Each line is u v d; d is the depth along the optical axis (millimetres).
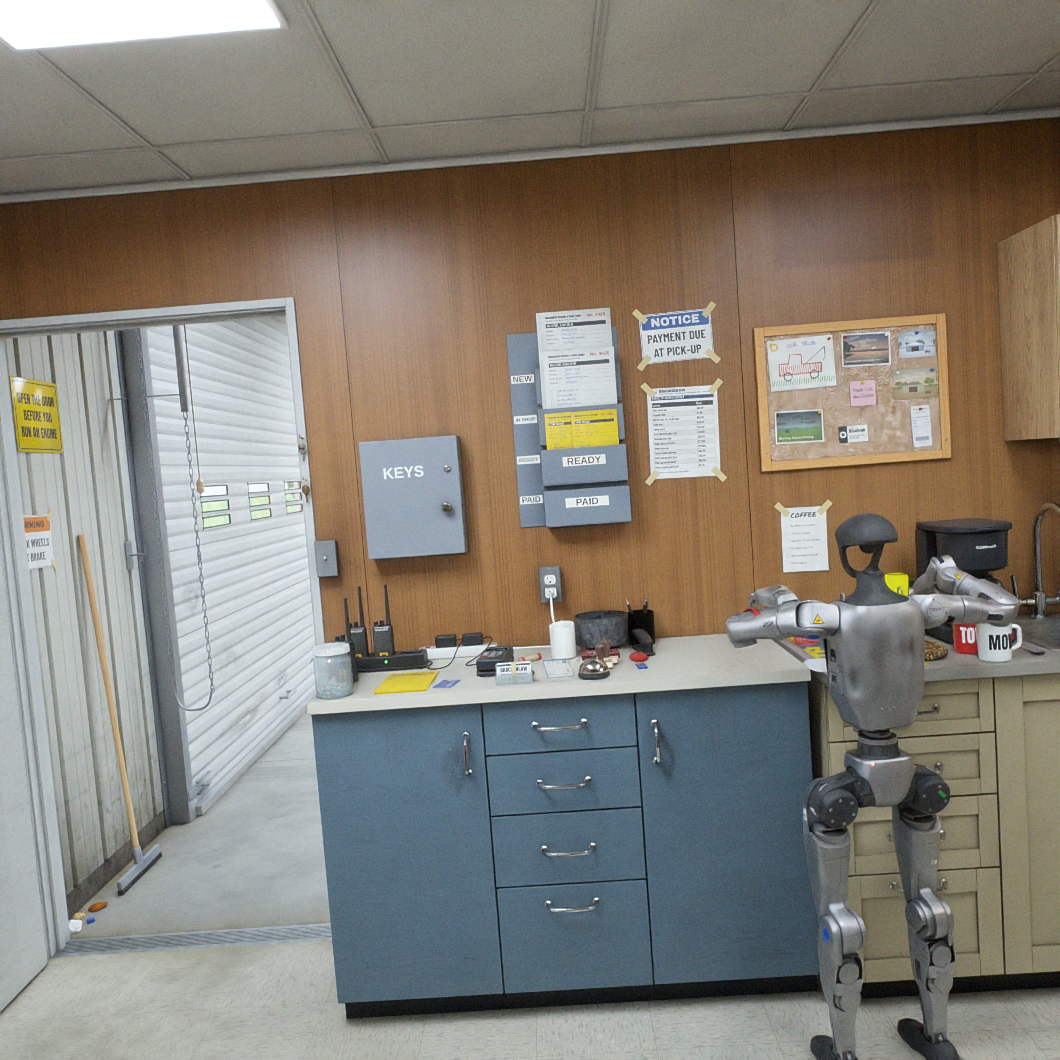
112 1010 2696
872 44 2252
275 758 5094
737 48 2217
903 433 2850
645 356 2857
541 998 2551
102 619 3702
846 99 2593
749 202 2822
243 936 3076
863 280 2832
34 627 3075
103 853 3601
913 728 2347
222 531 4988
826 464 2856
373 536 2825
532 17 1992
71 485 3536
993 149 2797
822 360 2836
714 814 2423
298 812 4222
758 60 2293
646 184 2824
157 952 3020
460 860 2445
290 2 1856
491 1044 2404
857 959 2152
